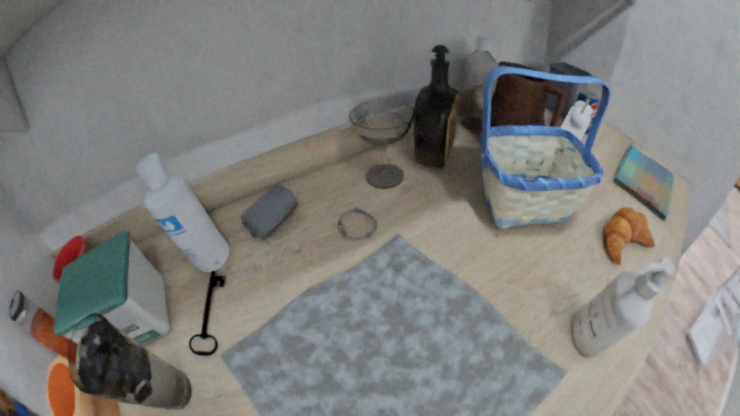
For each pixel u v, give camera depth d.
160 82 0.306
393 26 0.451
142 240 0.398
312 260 0.364
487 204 0.419
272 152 0.463
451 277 0.320
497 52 0.620
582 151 0.330
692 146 0.343
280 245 0.388
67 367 0.113
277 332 0.276
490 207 0.381
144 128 0.325
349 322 0.287
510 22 0.580
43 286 0.208
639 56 0.427
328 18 0.388
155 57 0.282
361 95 0.507
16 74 0.116
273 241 0.394
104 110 0.268
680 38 0.275
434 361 0.241
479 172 0.484
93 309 0.169
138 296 0.229
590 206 0.383
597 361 0.190
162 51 0.283
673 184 0.380
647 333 0.184
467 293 0.300
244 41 0.345
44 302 0.193
